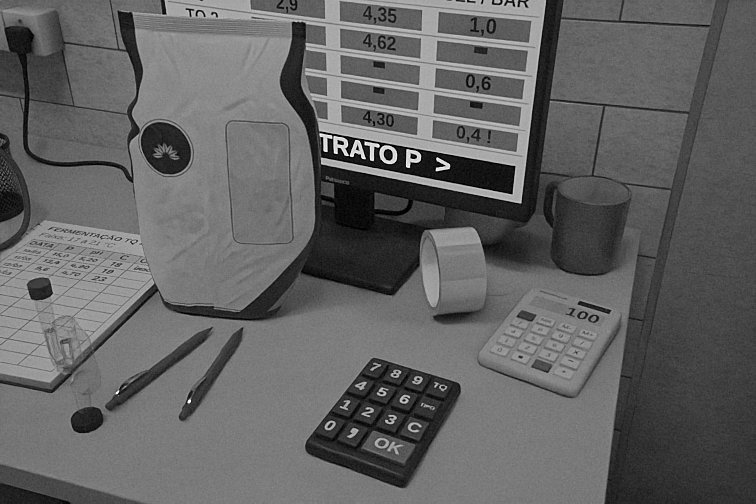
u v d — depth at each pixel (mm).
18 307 864
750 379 1098
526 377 766
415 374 751
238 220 791
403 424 697
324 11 866
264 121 745
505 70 806
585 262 934
